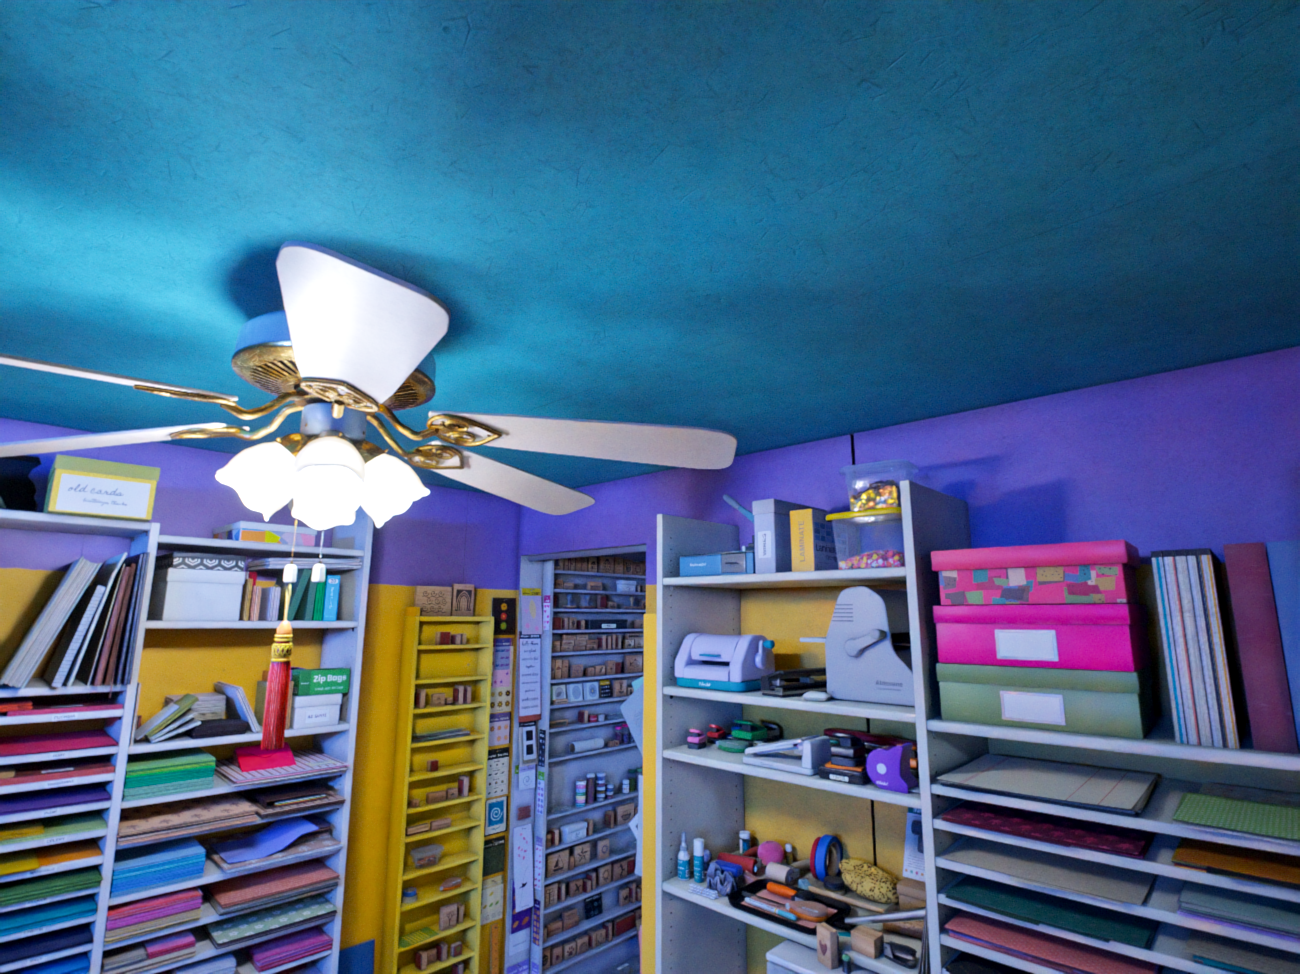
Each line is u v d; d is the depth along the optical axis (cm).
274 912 183.8
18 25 55.3
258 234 87.7
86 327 116.4
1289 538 118.6
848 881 155.0
